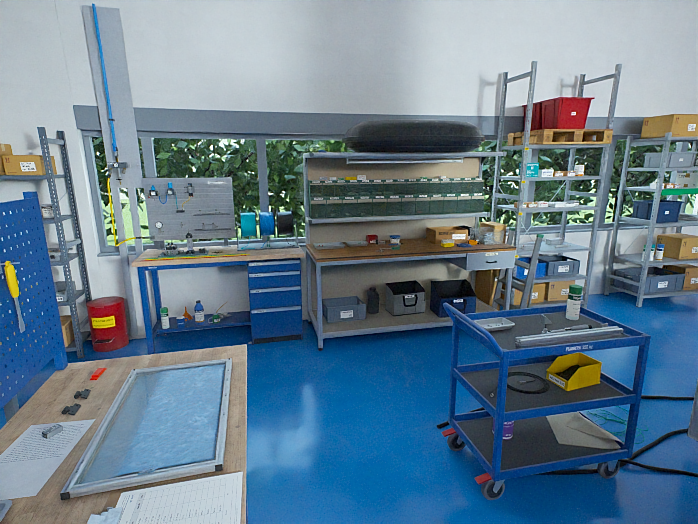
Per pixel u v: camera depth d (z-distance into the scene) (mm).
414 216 4335
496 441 2061
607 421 2860
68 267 3639
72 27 3617
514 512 2125
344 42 4137
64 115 3740
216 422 1342
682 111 5224
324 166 4233
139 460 1178
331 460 2482
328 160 4229
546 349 2001
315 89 4170
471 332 2230
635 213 5117
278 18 3956
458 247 4129
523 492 2250
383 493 2238
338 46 4132
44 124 3722
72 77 3693
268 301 3974
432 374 3469
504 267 4156
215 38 3873
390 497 2212
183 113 3937
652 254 5073
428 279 4798
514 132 4761
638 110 5080
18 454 1239
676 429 2789
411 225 4599
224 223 4190
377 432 2732
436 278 4819
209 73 3924
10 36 3540
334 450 2566
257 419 2880
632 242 5449
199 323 4077
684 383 3354
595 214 4633
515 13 4471
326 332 3933
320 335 3885
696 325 4514
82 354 3823
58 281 3893
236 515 1005
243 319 4223
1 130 3665
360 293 4640
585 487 2291
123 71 3729
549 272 4779
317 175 4237
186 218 4089
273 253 3905
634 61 4921
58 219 3609
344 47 4147
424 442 2635
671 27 4931
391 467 2424
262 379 3406
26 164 3467
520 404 2169
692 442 2666
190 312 4377
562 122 4242
